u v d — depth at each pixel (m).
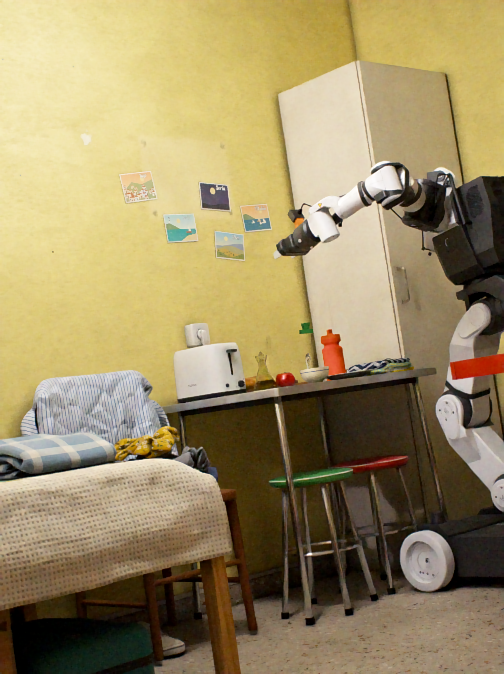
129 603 3.401
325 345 4.141
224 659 2.861
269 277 4.534
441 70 4.769
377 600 3.842
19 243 3.784
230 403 3.757
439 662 2.870
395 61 4.940
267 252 4.546
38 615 3.634
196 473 2.898
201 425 4.193
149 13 4.311
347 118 4.431
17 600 2.489
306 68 4.858
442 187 3.837
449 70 4.740
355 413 4.498
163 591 3.972
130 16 4.246
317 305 4.608
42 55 3.955
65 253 3.901
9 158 3.806
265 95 4.667
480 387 3.991
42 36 3.966
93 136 4.052
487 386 4.019
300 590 4.277
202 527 2.858
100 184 4.042
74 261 3.921
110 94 4.130
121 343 4.004
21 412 3.698
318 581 4.425
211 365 3.868
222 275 4.368
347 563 4.580
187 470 2.892
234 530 3.571
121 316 4.021
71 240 3.925
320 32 4.952
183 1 4.436
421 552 3.885
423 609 3.574
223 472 4.231
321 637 3.381
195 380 3.917
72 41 4.050
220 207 4.408
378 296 4.375
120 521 2.712
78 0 4.094
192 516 2.849
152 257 4.152
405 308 4.346
